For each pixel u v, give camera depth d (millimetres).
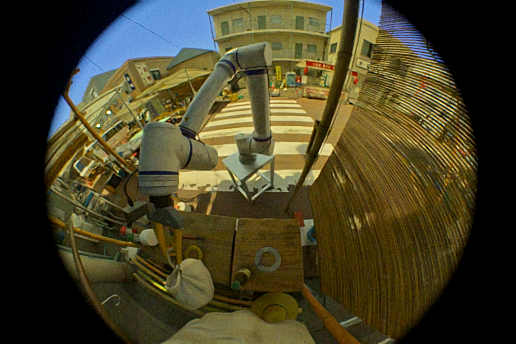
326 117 330
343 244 312
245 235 563
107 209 1047
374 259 161
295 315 411
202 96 313
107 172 2533
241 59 314
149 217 181
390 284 84
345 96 4729
